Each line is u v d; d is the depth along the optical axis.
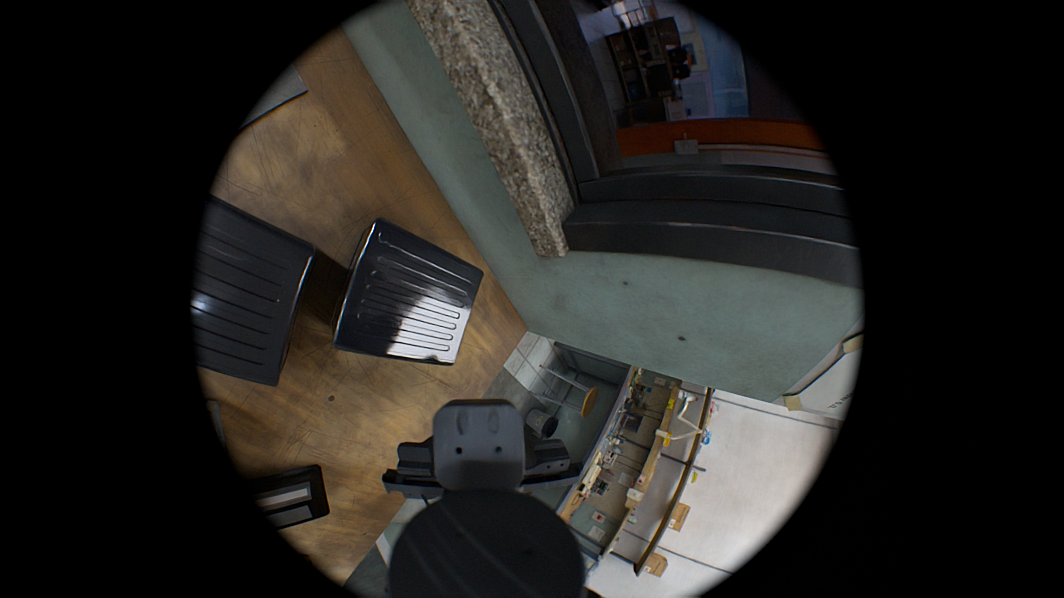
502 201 0.197
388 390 0.222
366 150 0.158
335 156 0.137
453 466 0.089
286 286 0.095
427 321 0.186
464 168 0.187
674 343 0.207
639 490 1.286
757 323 0.125
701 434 1.363
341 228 0.161
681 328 0.186
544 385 2.262
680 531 1.042
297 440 0.138
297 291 0.102
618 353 0.292
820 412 0.112
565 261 0.214
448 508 0.058
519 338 0.393
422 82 0.123
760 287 0.107
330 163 0.136
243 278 0.071
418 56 0.103
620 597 0.810
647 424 1.831
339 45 0.089
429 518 0.052
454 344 0.211
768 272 0.096
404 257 0.160
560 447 0.167
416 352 0.180
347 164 0.148
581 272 0.213
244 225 0.066
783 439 1.041
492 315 0.333
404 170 0.194
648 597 0.727
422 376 0.256
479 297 0.308
